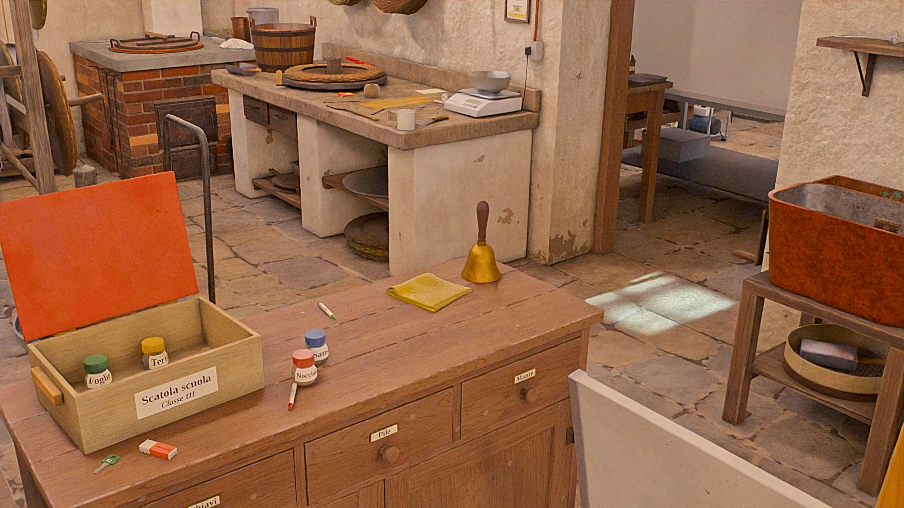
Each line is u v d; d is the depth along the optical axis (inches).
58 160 151.58
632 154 227.04
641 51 205.13
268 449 58.39
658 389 129.30
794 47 174.84
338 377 64.33
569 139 168.76
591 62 166.35
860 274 100.85
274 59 203.06
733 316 154.12
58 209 60.23
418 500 69.89
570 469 82.15
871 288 100.26
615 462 30.34
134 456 54.28
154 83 215.51
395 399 63.40
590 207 179.17
